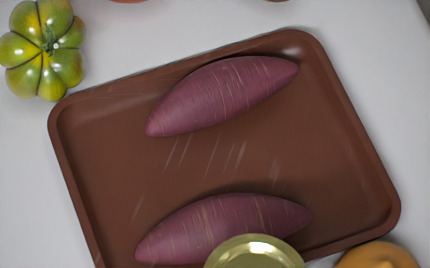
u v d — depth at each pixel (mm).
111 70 1055
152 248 922
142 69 1056
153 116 987
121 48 1067
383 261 891
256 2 1096
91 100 1018
